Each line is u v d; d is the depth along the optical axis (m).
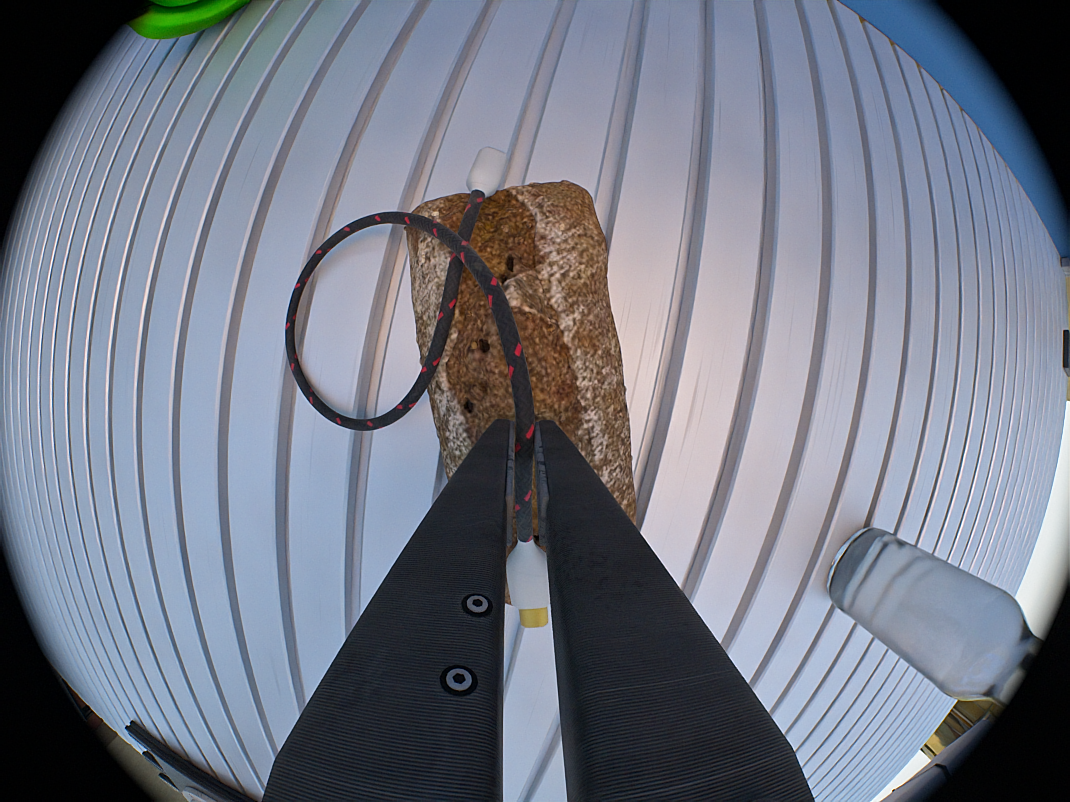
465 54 0.145
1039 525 0.205
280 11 0.124
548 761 0.175
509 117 0.142
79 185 0.120
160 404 0.143
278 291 0.143
